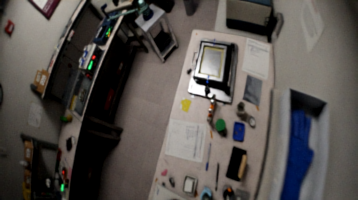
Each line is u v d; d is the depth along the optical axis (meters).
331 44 0.157
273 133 0.275
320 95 0.233
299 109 0.253
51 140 1.379
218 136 0.789
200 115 0.867
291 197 0.188
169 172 0.833
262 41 0.835
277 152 0.252
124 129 2.159
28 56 0.863
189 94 0.935
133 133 2.072
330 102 0.176
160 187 0.806
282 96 0.270
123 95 2.376
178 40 2.271
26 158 0.791
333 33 0.137
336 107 0.146
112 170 2.030
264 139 0.675
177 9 2.539
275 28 0.647
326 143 0.159
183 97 0.942
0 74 0.451
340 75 0.127
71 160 1.244
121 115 2.265
